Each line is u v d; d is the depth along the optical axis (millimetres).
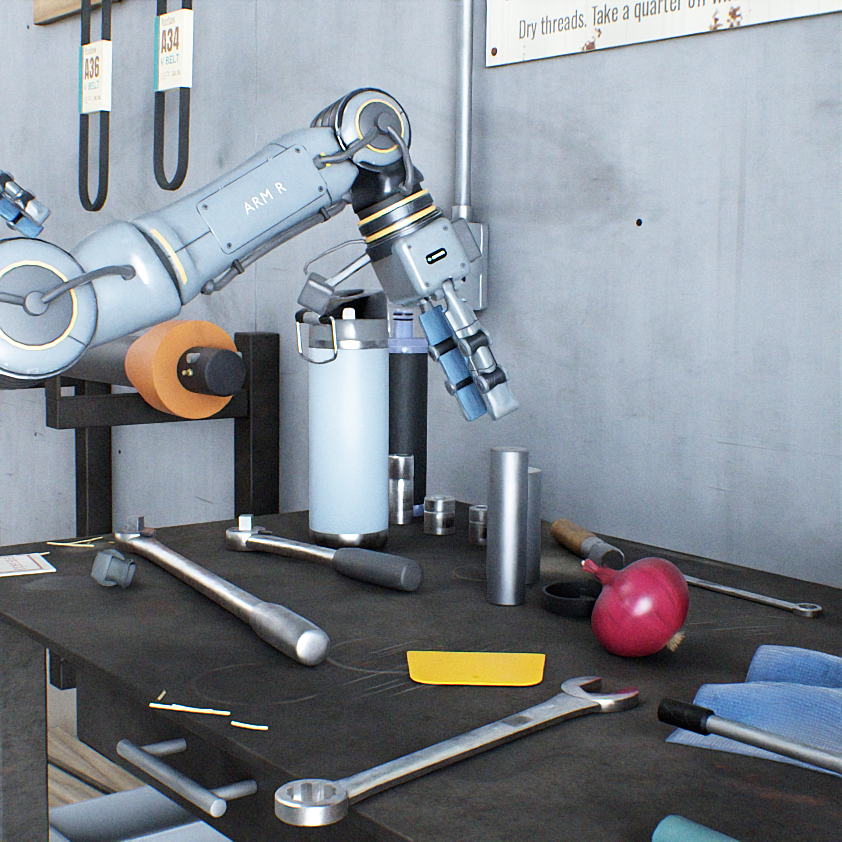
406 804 736
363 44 1817
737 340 1349
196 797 908
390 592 1207
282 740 832
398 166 1084
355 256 1855
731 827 712
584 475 1527
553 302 1553
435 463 1738
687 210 1391
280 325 2014
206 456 2210
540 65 1551
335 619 1114
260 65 2023
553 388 1560
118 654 1008
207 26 2140
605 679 962
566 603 1128
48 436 2715
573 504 1543
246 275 2084
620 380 1476
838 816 727
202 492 2226
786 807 739
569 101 1517
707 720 775
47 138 2648
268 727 855
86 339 933
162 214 991
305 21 1923
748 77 1323
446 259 1082
